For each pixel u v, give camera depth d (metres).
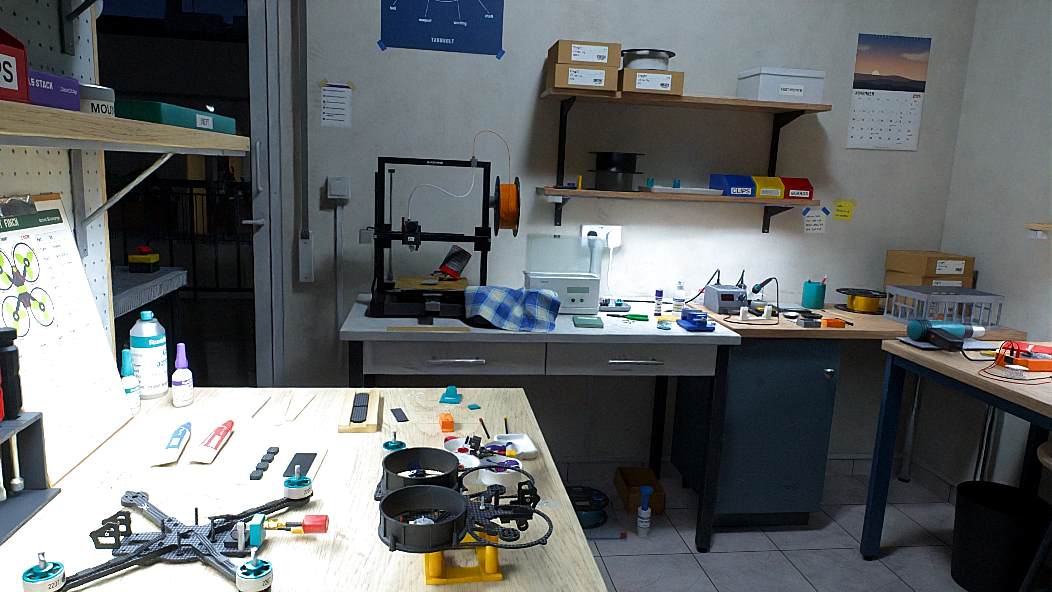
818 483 2.445
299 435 0.916
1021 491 2.225
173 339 2.407
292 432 0.925
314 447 0.880
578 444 2.811
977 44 2.690
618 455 2.844
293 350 2.591
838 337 2.324
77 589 0.575
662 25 2.552
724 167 2.681
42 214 0.837
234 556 0.633
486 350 2.092
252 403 1.014
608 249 2.680
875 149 2.749
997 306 2.572
